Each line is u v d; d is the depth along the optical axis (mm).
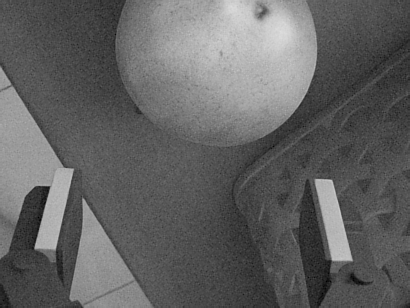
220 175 384
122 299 1702
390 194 434
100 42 307
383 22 352
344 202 218
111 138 343
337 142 363
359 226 210
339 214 207
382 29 355
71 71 312
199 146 366
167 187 377
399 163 338
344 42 352
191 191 385
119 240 391
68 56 307
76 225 215
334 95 374
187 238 409
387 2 345
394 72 368
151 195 377
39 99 316
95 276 1617
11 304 171
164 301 440
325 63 357
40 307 170
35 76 308
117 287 1667
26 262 180
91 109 329
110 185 363
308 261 214
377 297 179
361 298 179
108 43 309
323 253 194
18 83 307
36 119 324
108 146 346
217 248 423
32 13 288
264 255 364
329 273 193
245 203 385
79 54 308
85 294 1646
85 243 1537
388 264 319
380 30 355
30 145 1322
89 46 307
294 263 345
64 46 303
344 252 194
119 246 395
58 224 196
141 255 405
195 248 417
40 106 318
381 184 339
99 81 320
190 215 397
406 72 360
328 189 216
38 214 206
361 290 181
